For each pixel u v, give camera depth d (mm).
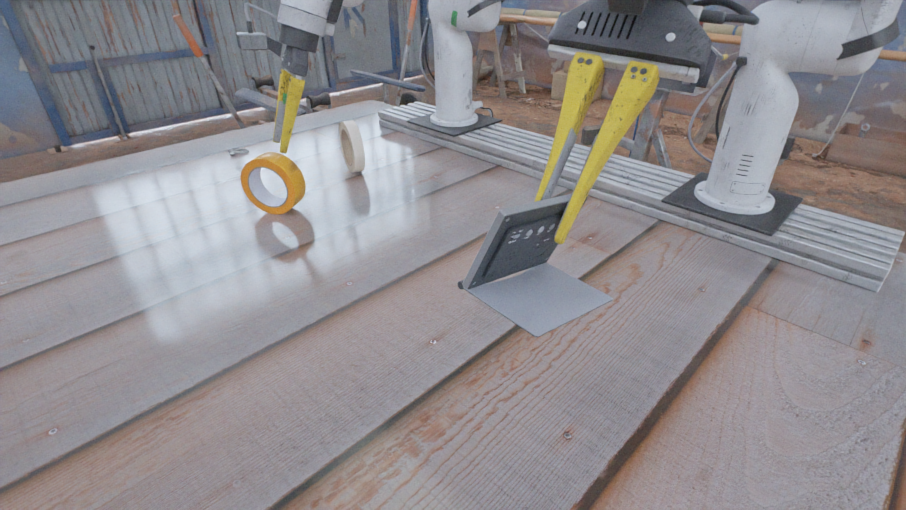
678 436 484
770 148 753
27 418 508
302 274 737
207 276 733
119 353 591
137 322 641
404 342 605
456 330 624
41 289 707
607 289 698
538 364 571
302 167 1114
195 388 542
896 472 448
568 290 345
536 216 312
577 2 4810
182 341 609
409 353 588
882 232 755
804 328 623
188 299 684
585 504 424
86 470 456
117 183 1041
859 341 601
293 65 779
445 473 451
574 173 976
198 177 1067
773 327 625
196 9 4058
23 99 3565
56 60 3572
